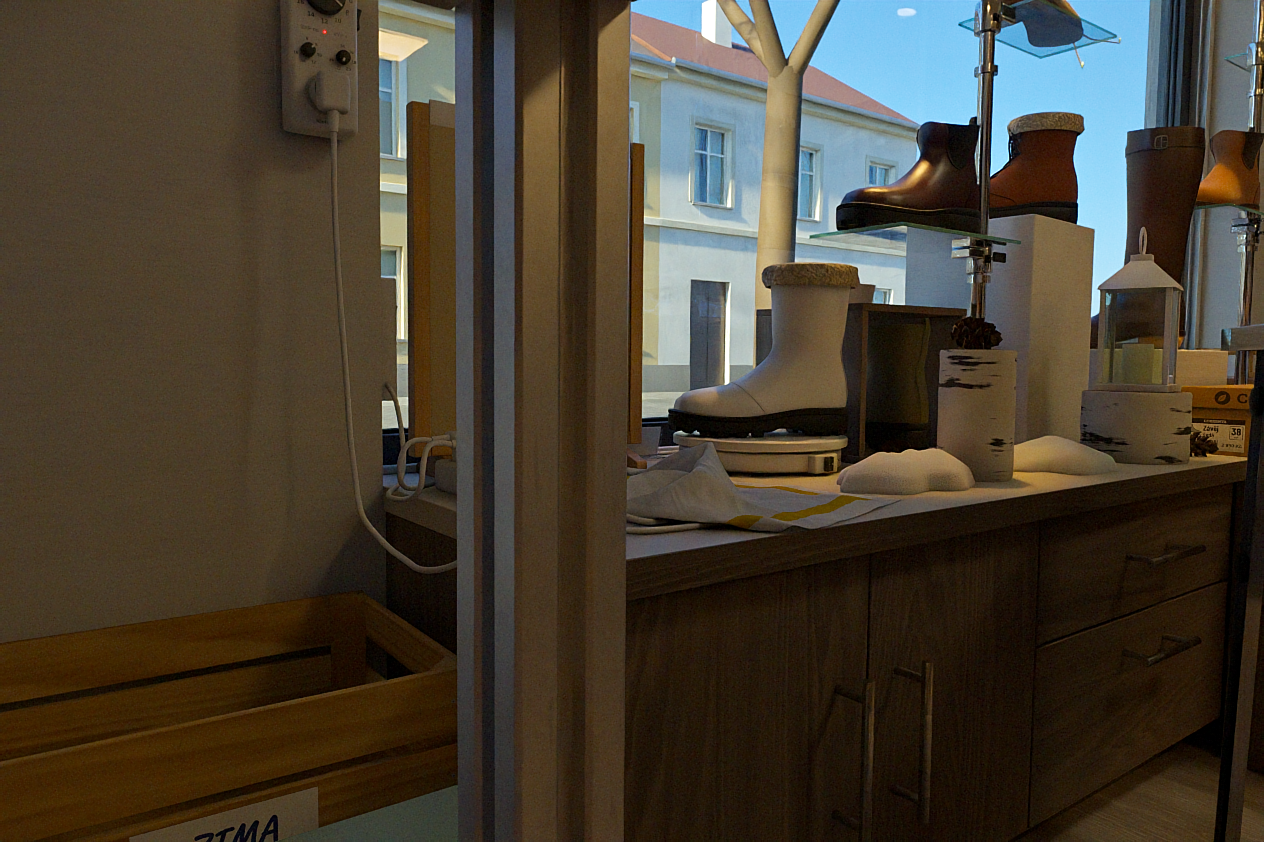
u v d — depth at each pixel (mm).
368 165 1007
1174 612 1327
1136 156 1663
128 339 874
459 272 224
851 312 1300
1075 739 1162
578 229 217
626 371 222
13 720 814
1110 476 1190
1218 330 2617
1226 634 2164
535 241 203
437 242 1079
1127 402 1336
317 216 976
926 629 947
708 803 767
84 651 844
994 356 1109
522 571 206
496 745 217
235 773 654
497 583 213
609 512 221
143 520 891
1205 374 1630
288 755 676
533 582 208
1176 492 1252
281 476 969
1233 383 2103
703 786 762
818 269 1208
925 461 1055
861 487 1014
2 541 822
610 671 224
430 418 1084
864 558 876
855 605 872
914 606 931
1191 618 1366
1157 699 1308
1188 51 2635
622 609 225
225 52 911
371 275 1017
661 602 722
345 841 597
